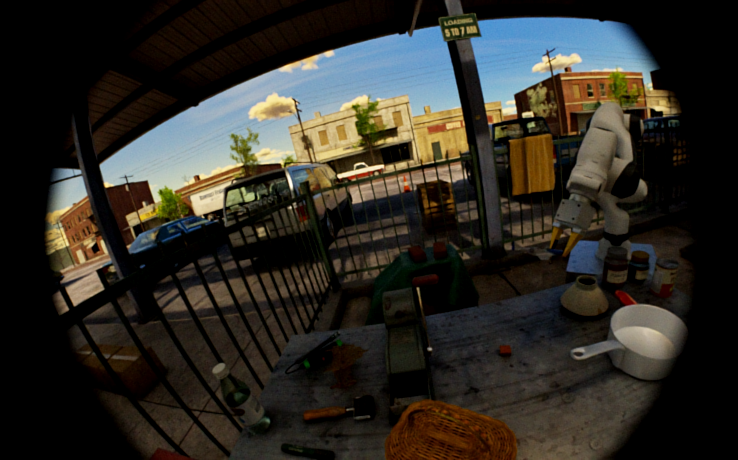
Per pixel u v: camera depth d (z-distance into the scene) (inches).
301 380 26.23
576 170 19.40
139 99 165.27
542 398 17.12
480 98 77.48
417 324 24.73
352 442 17.94
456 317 31.11
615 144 17.25
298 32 162.14
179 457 9.99
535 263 92.30
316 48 177.76
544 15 155.51
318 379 25.98
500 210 90.94
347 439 18.29
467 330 28.23
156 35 111.95
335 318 85.25
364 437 18.23
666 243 71.69
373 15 160.10
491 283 88.12
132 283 23.40
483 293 83.61
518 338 24.57
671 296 20.17
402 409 18.37
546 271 84.71
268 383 26.45
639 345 17.07
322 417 20.33
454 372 22.89
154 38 113.43
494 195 87.45
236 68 181.28
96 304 18.24
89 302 17.48
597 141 17.75
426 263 69.38
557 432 13.89
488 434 11.68
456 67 83.25
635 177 17.59
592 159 18.14
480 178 87.91
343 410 20.49
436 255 70.48
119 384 18.14
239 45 156.33
